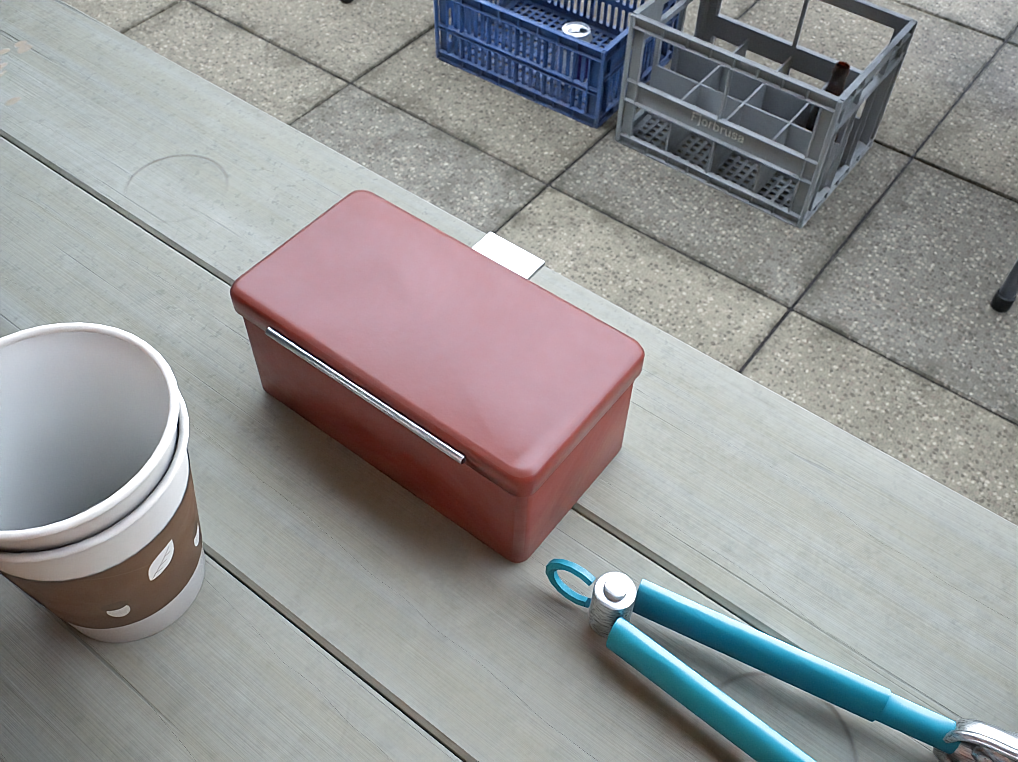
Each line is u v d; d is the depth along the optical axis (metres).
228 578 0.397
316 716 0.363
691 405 0.455
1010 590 0.400
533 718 0.364
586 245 1.750
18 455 0.361
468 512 0.396
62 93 0.591
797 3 2.249
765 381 1.567
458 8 2.056
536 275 0.505
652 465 0.434
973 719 0.341
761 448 0.441
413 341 0.386
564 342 0.387
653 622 0.389
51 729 0.359
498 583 0.398
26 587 0.330
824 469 0.434
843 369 1.585
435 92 2.020
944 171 1.899
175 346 0.471
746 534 0.414
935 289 1.698
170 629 0.383
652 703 0.369
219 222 0.525
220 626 0.384
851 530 0.416
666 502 0.423
